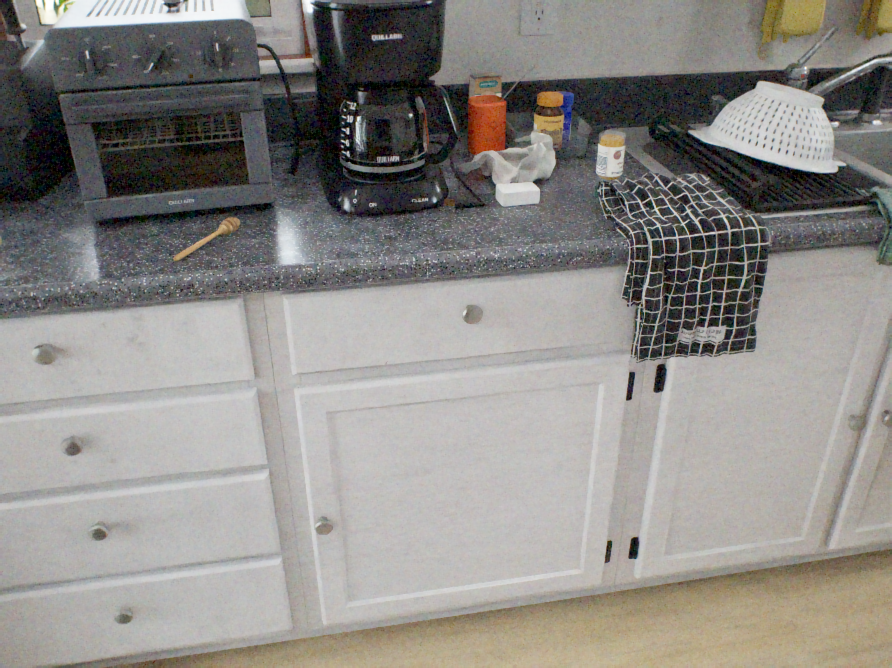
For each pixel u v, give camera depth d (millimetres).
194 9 1238
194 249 1181
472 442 1390
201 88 1196
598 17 1666
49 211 1335
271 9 1591
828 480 1596
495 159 1402
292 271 1142
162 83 1179
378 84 1253
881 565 1856
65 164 1490
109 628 1446
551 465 1449
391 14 1155
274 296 1202
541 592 1606
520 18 1635
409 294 1219
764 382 1443
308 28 1309
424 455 1385
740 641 1676
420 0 1159
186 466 1301
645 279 1232
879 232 1288
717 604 1761
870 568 1848
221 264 1151
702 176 1332
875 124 1749
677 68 1751
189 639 1496
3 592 1378
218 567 1429
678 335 1284
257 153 1265
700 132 1502
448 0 1597
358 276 1161
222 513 1362
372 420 1329
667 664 1629
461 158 1566
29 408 1221
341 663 1636
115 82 1160
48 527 1312
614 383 1375
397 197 1298
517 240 1219
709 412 1455
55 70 1132
